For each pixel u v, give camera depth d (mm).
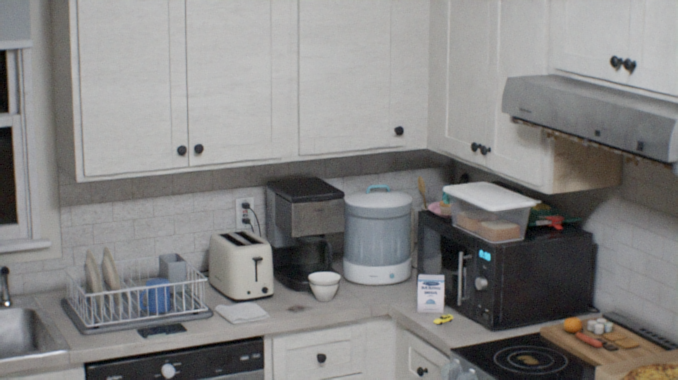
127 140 3790
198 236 4309
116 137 3771
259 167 4354
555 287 3789
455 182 4723
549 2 3507
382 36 4109
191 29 3791
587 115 3109
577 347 3554
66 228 4081
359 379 4031
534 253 3720
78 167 3750
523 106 3377
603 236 3871
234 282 3983
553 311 3808
